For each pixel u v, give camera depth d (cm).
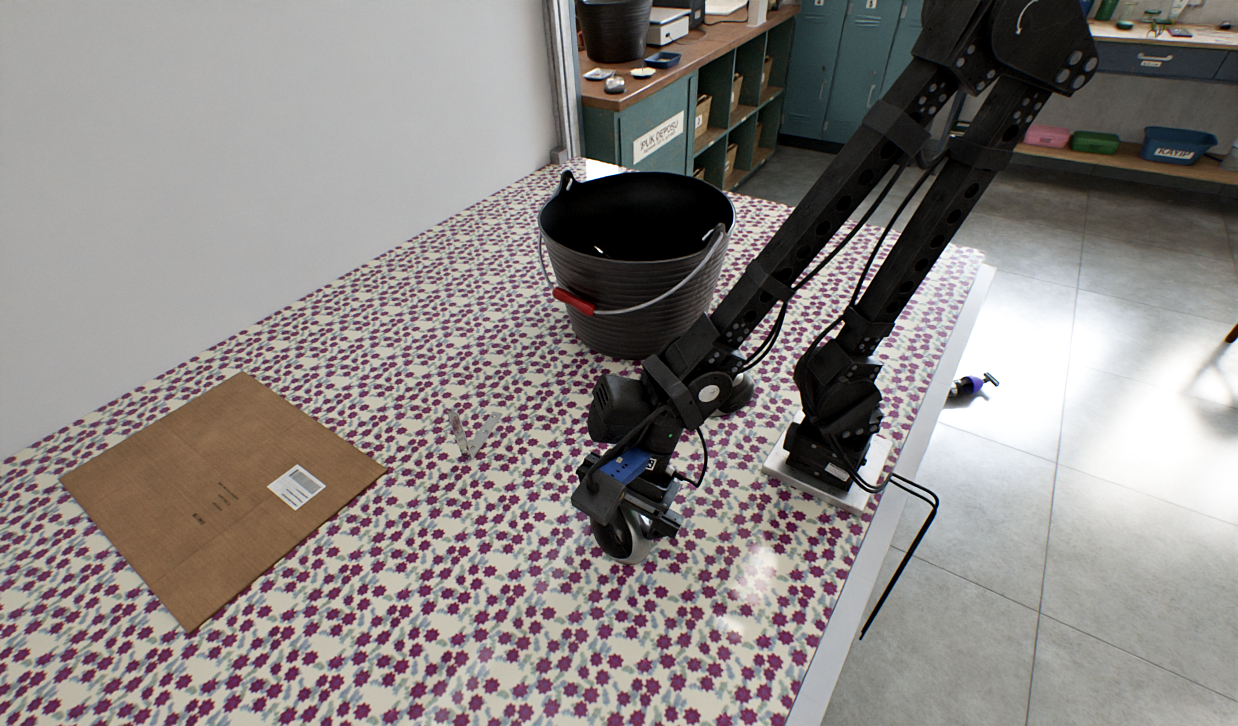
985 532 169.9
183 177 96.2
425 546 75.1
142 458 88.6
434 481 83.1
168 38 88.0
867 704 137.3
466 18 129.4
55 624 69.4
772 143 369.3
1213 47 258.8
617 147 217.7
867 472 78.5
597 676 62.1
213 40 92.8
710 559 71.8
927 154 378.1
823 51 349.5
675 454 84.7
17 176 80.1
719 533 74.5
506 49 141.8
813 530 74.2
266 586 71.9
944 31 44.3
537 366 101.1
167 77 89.7
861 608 66.6
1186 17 287.3
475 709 60.2
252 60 98.2
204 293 105.4
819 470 76.8
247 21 95.6
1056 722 132.7
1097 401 206.9
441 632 66.5
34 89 78.4
